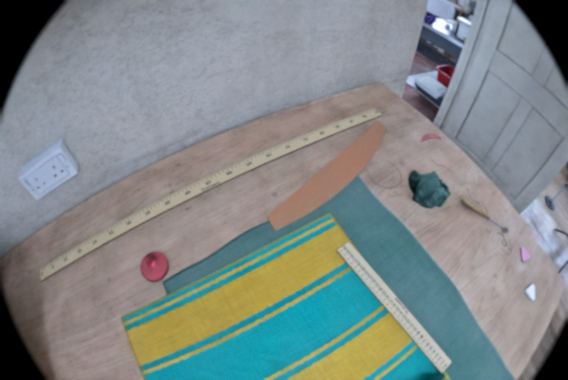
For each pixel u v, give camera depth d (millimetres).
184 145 645
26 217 449
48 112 350
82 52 321
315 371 362
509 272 442
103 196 546
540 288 408
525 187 1271
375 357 372
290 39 566
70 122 403
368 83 834
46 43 253
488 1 892
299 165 598
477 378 323
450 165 614
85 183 529
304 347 385
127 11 321
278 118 691
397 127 686
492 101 1265
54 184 429
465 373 334
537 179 1152
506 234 497
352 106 731
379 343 385
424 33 1659
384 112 722
